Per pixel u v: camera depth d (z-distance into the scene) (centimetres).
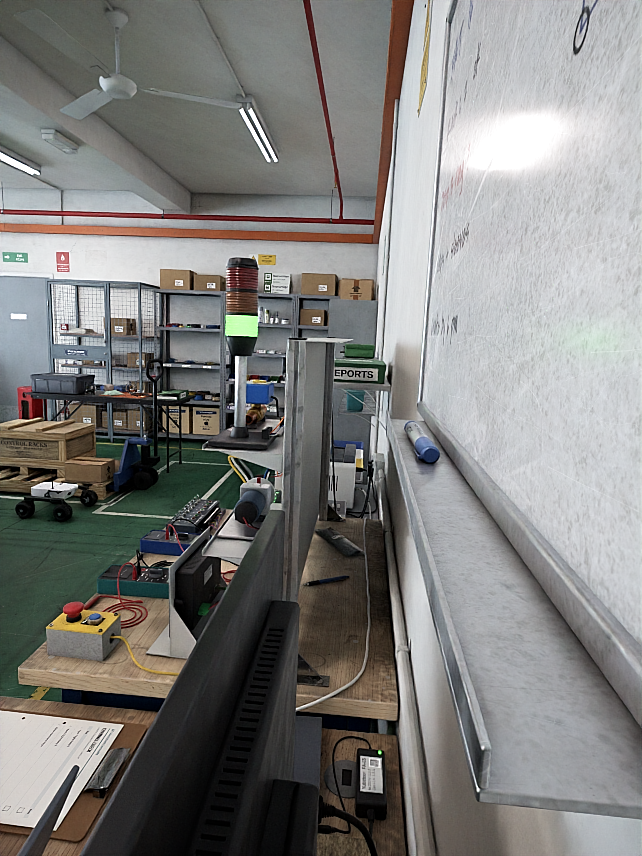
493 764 13.8
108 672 102.2
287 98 390.3
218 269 686.5
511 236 34.3
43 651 107.9
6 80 329.0
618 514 18.3
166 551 155.9
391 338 207.8
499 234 37.6
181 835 27.6
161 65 349.5
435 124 94.4
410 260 134.1
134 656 107.5
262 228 673.3
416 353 105.2
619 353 18.9
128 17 296.8
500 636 19.9
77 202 686.8
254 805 32.3
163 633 115.2
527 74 32.7
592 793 13.1
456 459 45.9
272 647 46.6
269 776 38.4
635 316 17.9
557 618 21.4
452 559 26.7
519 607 22.1
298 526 95.7
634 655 16.0
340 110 407.1
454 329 54.3
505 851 32.5
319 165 541.7
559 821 24.8
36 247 701.1
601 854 20.7
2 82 325.6
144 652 109.0
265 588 50.2
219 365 670.3
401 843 76.5
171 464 570.4
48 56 344.2
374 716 97.9
